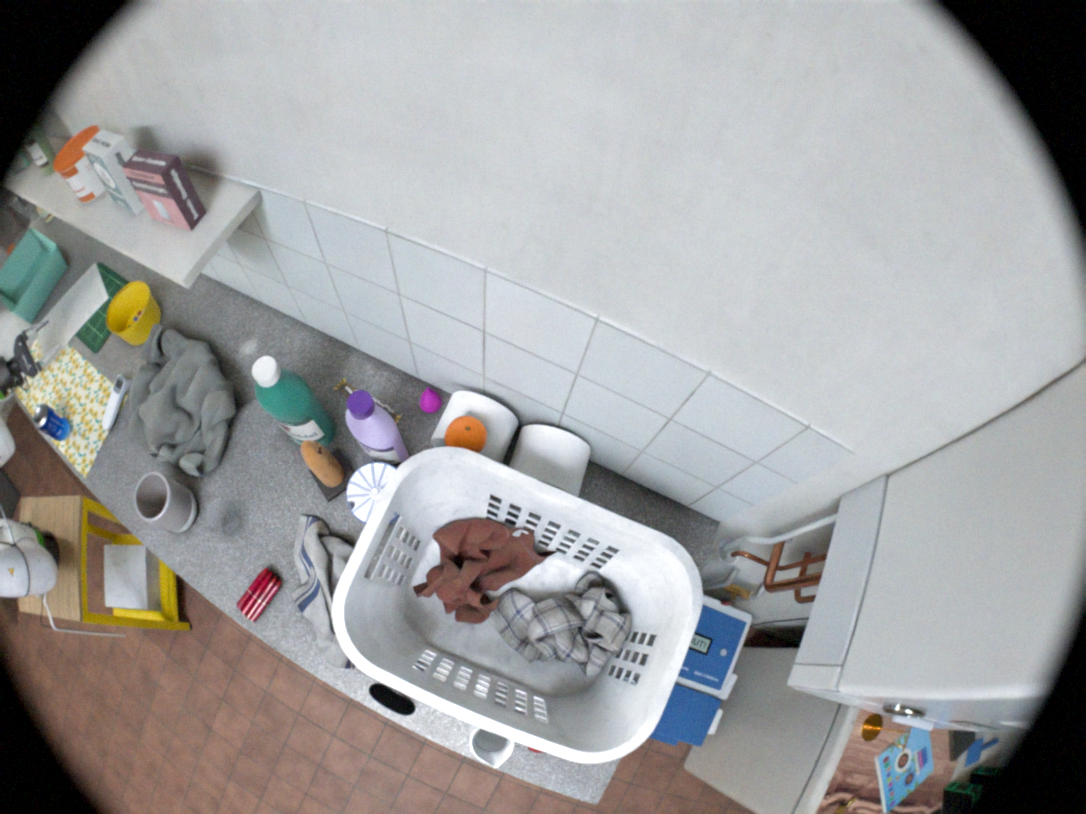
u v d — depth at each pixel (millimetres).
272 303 1074
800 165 325
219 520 923
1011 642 258
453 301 736
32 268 1091
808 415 590
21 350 816
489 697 736
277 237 785
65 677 1392
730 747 1360
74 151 555
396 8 333
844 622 544
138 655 1522
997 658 267
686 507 1023
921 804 823
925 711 396
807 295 435
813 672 552
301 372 1051
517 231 553
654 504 1020
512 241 572
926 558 440
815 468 674
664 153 381
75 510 1048
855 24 202
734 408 650
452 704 645
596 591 885
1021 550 293
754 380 588
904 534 502
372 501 880
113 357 1018
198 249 623
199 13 364
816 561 845
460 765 1560
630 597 899
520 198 504
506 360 825
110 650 1499
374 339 991
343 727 1564
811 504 781
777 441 666
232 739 1474
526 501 801
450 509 911
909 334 398
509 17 315
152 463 943
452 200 549
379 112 460
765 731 1236
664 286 527
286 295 995
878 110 247
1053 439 289
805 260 402
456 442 843
